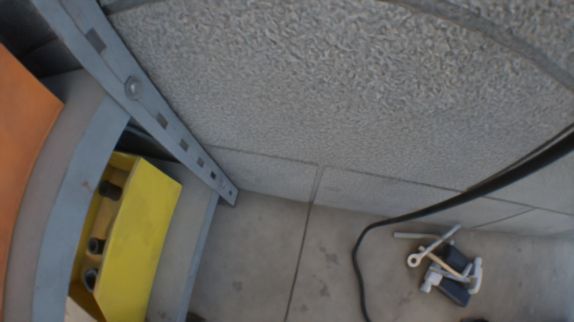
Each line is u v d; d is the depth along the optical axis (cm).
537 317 23.4
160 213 29.5
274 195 44.7
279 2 8.7
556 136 8.6
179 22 10.5
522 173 6.9
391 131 16.0
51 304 7.8
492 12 5.2
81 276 28.3
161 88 17.4
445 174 19.6
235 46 11.9
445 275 32.6
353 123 16.5
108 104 12.6
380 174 23.8
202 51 12.7
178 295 27.6
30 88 8.8
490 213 26.6
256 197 45.6
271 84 14.6
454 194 23.7
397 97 12.5
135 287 24.3
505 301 29.0
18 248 7.8
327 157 23.1
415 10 7.1
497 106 9.6
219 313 36.3
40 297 7.1
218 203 45.2
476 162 15.9
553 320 20.6
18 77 7.4
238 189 46.2
